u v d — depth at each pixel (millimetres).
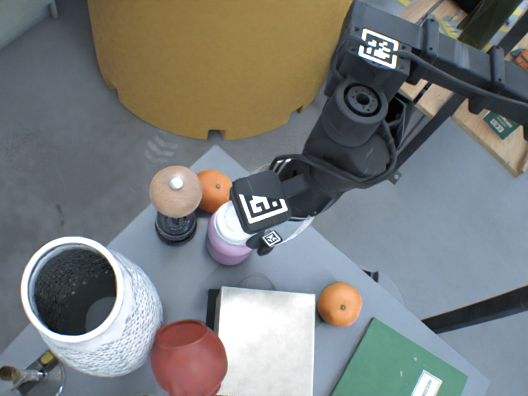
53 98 1570
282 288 726
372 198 1680
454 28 1483
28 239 1364
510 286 1662
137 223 718
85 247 411
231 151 1635
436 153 1825
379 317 739
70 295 610
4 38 1576
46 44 1652
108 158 1529
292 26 1148
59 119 1544
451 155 1839
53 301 557
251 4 1034
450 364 731
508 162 1245
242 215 432
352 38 328
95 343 393
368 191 1687
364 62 332
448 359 734
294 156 414
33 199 1416
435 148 1834
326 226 1599
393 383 688
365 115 342
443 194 1755
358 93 344
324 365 691
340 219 1620
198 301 691
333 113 347
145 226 719
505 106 391
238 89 1360
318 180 436
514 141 1283
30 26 1658
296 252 754
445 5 1556
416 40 372
